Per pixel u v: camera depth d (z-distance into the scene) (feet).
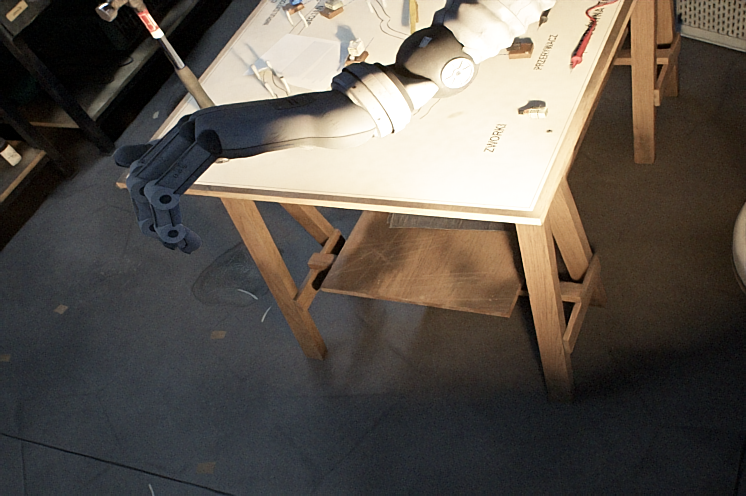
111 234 8.772
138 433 6.932
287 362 6.994
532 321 6.595
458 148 4.388
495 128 4.412
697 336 6.123
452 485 5.870
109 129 10.119
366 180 4.420
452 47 2.672
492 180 4.162
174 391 7.123
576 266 5.870
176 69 4.915
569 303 6.613
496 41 2.704
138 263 8.349
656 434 5.718
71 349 7.799
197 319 7.612
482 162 4.267
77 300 8.229
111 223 8.895
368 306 7.157
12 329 8.205
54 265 8.686
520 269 5.741
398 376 6.595
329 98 2.676
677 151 7.370
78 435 7.094
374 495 5.981
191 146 2.553
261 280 7.719
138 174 2.663
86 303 8.165
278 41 5.573
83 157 9.870
